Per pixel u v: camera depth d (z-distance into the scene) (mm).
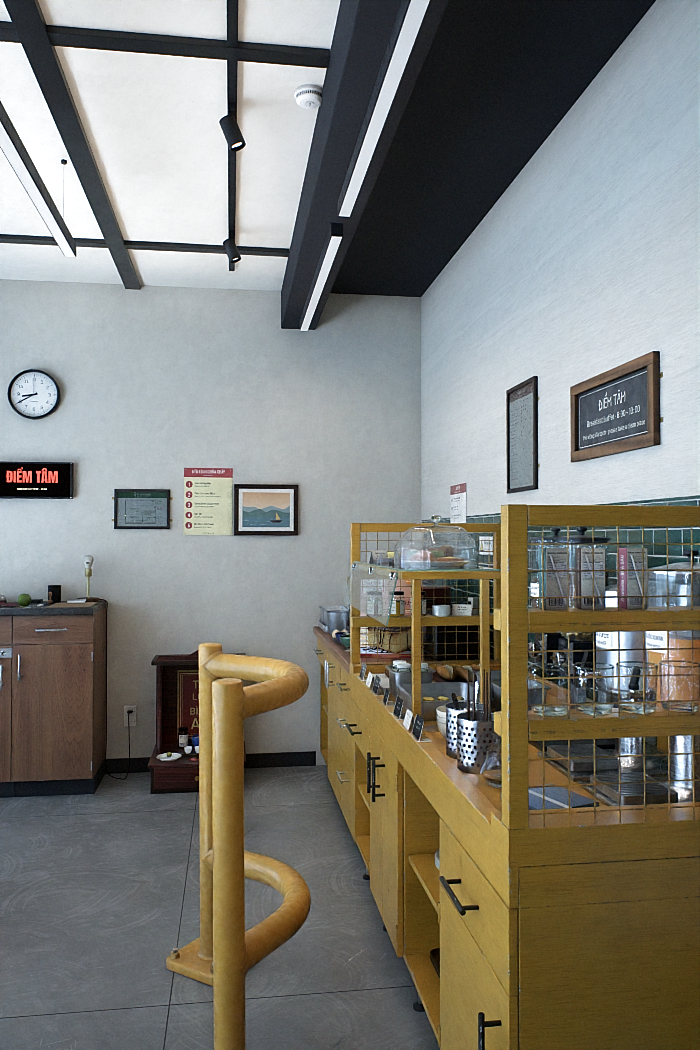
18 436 4875
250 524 5038
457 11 2394
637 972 1514
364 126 2427
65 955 2772
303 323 4563
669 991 1522
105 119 3015
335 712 4165
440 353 4749
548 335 3131
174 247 4280
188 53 2563
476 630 3608
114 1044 2286
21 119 3015
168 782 4509
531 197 3315
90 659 4461
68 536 4903
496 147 3229
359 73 2297
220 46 2528
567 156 2960
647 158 2389
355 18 2058
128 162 3361
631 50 2488
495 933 1555
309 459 5119
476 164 3376
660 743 2210
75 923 3001
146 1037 2318
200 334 5040
